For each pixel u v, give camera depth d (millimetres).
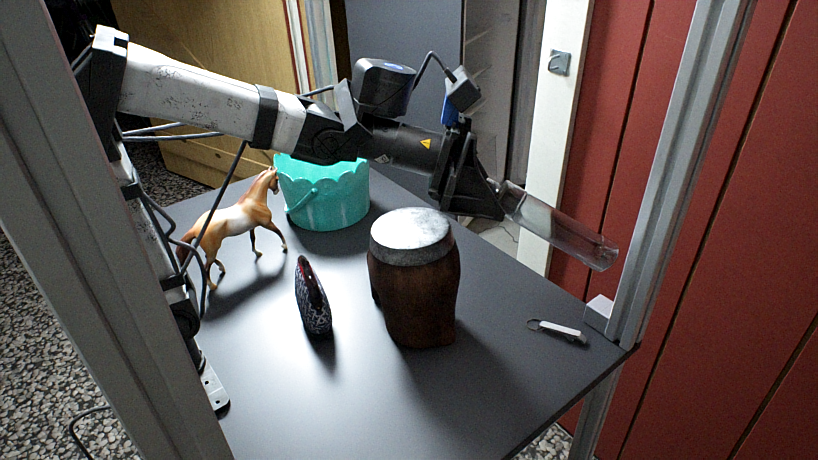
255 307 821
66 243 194
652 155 892
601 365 703
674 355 1016
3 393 1590
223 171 2447
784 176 733
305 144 573
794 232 750
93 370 218
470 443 614
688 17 757
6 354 1725
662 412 1099
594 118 960
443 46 1705
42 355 1718
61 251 188
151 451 259
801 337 798
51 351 1732
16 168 167
